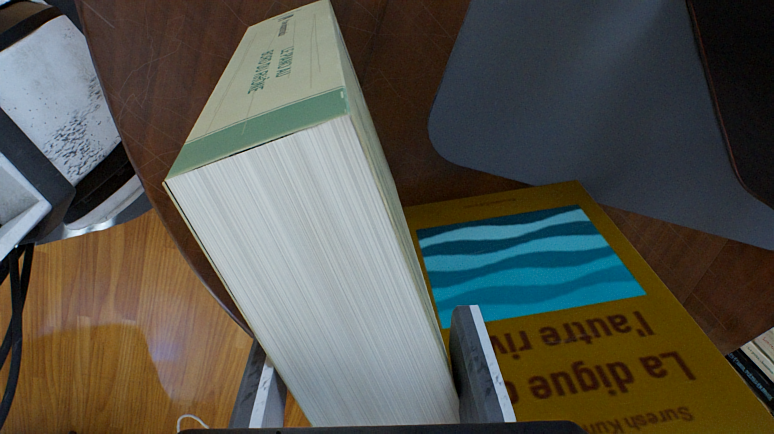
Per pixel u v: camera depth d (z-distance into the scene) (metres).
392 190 0.242
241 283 0.137
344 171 0.125
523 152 0.334
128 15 0.272
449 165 0.337
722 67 0.296
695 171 0.357
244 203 0.126
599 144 0.338
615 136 0.336
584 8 0.294
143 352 1.342
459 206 0.339
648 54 0.312
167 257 1.215
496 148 0.331
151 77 0.289
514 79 0.310
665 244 0.390
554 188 0.343
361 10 0.285
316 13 0.247
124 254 1.198
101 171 0.427
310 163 0.123
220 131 0.137
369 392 0.163
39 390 1.365
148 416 1.455
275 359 0.152
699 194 0.367
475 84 0.309
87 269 1.205
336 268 0.139
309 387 0.159
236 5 0.276
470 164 0.334
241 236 0.131
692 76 0.322
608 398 0.210
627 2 0.295
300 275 0.138
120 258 1.202
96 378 1.367
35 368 1.328
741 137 0.319
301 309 0.144
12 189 0.372
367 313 0.147
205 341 1.348
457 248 0.303
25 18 0.393
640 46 0.309
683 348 0.225
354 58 0.297
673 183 0.359
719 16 0.273
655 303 0.249
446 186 0.344
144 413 1.448
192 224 0.127
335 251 0.136
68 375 1.351
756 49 0.259
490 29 0.294
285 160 0.122
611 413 0.204
